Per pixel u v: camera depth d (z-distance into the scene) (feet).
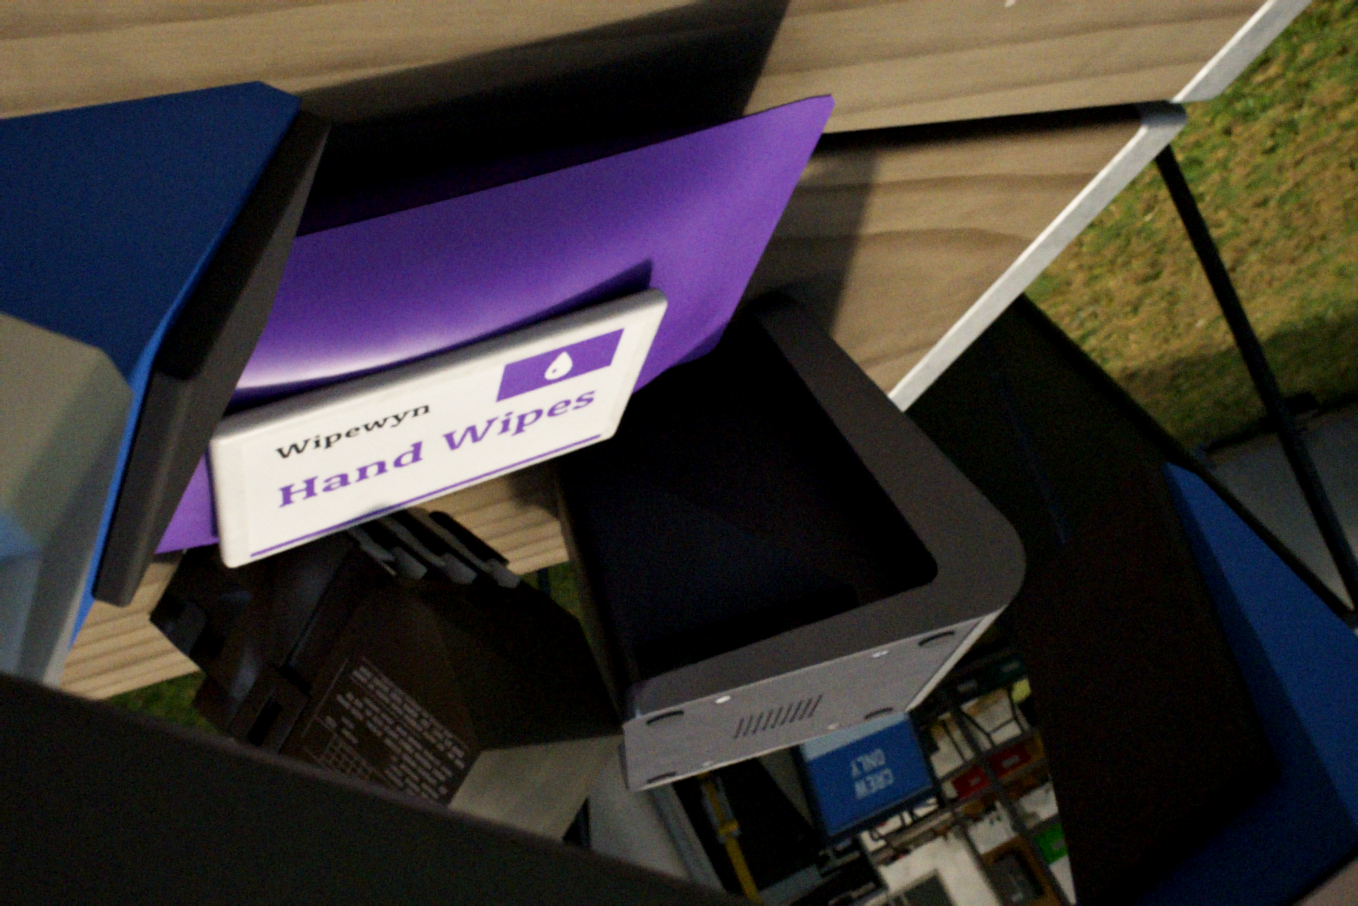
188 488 0.827
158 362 0.199
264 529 0.879
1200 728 0.260
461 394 0.844
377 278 0.776
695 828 12.893
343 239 0.767
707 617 1.251
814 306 1.373
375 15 0.737
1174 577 0.284
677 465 1.306
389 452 0.867
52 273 0.191
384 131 0.824
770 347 1.284
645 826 12.281
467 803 0.973
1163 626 0.282
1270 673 0.258
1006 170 1.304
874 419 1.238
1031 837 24.731
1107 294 10.307
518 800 1.043
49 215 0.201
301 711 1.013
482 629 1.029
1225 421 17.643
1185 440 17.475
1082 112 1.326
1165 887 0.264
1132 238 9.538
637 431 1.319
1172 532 0.293
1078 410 6.196
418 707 0.972
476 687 0.981
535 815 1.087
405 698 0.978
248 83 0.262
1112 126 1.344
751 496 1.295
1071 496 5.730
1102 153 1.379
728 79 0.949
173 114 0.240
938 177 1.247
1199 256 5.858
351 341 0.778
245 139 0.244
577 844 9.597
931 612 1.172
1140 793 0.270
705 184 0.868
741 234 0.961
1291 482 19.058
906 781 11.166
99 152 0.220
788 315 1.276
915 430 1.234
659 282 0.897
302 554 1.030
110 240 0.203
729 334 1.334
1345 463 19.849
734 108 0.985
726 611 1.254
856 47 0.990
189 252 0.209
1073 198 1.449
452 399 0.844
